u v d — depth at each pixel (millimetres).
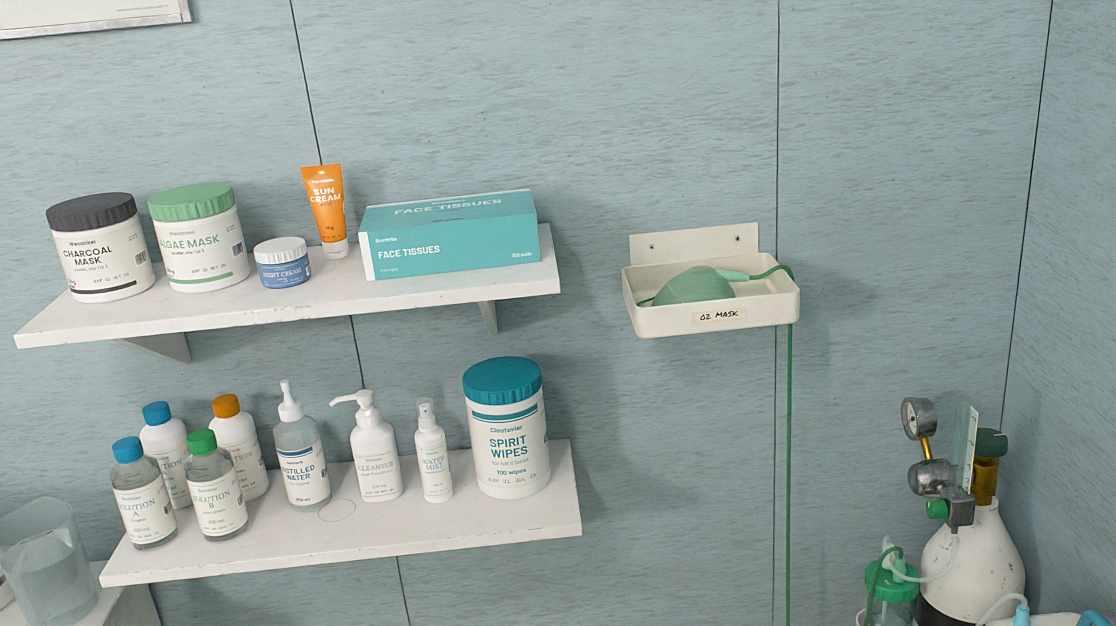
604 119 1203
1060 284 1227
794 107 1213
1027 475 1364
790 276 1308
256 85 1158
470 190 1229
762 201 1261
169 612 1468
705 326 1158
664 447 1406
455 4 1136
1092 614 1044
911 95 1217
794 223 1277
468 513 1228
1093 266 1151
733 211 1264
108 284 1096
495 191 1232
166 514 1209
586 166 1226
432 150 1205
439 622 1510
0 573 1307
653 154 1226
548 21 1151
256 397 1329
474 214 1098
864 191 1265
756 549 1493
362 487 1260
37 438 1332
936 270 1319
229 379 1315
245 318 1044
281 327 1289
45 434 1330
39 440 1334
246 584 1456
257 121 1176
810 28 1175
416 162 1210
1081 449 1218
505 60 1166
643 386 1362
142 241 1126
